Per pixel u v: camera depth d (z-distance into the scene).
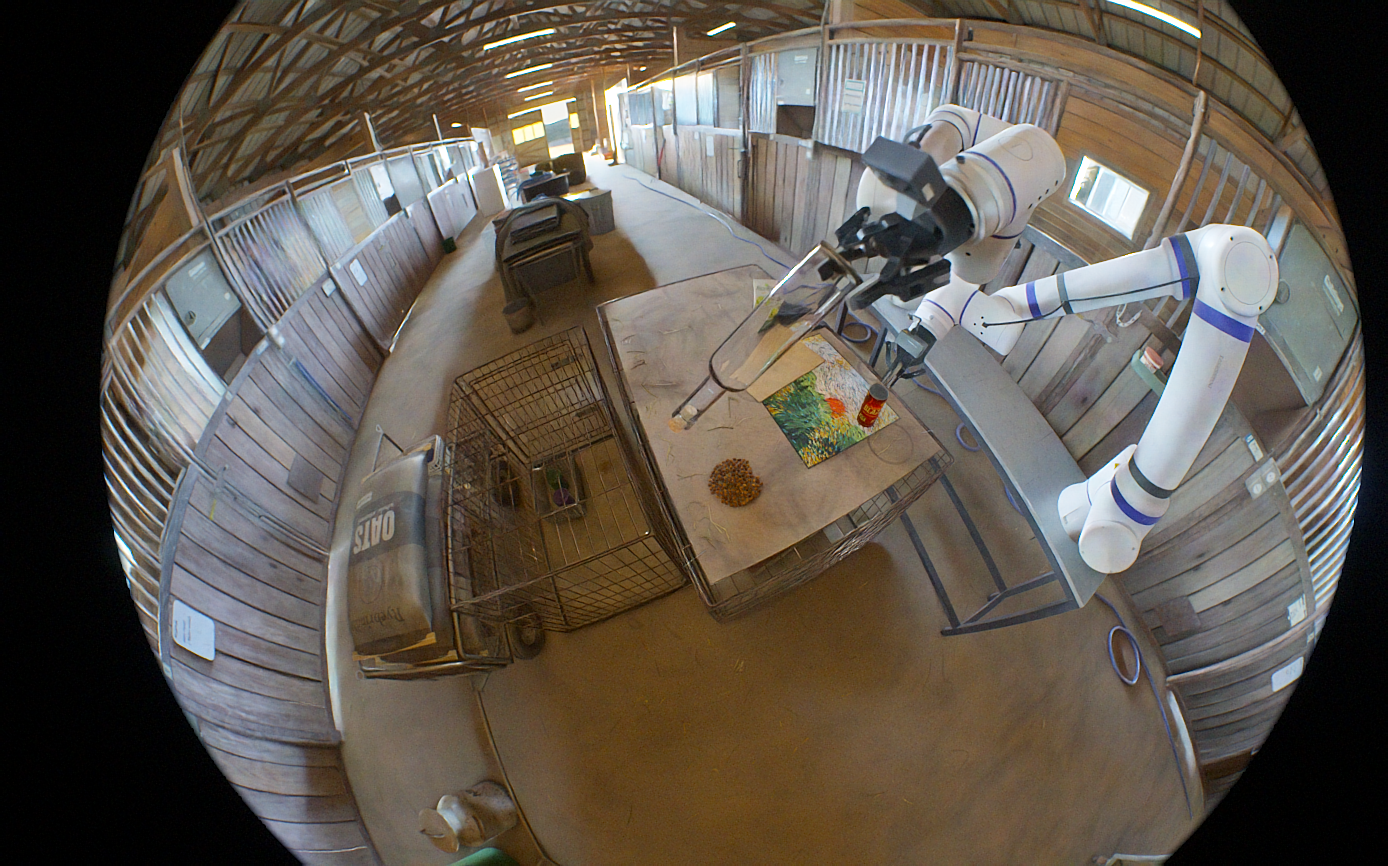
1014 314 0.543
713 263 3.108
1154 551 0.699
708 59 3.573
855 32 1.458
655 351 1.053
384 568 0.537
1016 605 1.047
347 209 2.215
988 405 0.888
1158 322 0.630
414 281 3.233
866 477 0.753
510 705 0.809
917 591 1.193
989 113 0.941
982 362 1.026
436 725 0.624
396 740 0.469
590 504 1.492
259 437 0.639
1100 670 0.641
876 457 0.789
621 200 4.997
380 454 1.593
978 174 0.220
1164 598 0.568
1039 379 1.330
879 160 0.218
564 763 0.680
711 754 0.780
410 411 1.880
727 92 4.151
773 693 0.957
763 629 1.142
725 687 0.978
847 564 1.314
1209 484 0.419
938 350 1.061
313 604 0.664
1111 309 0.828
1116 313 0.799
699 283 1.335
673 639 1.110
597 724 0.829
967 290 0.615
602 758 0.727
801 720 0.871
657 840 0.484
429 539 0.756
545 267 2.169
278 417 0.838
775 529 0.677
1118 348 0.869
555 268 2.229
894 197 0.382
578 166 6.379
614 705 0.896
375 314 2.207
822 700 0.922
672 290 1.302
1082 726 0.480
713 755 0.777
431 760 0.483
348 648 0.682
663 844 0.472
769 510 0.707
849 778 0.670
